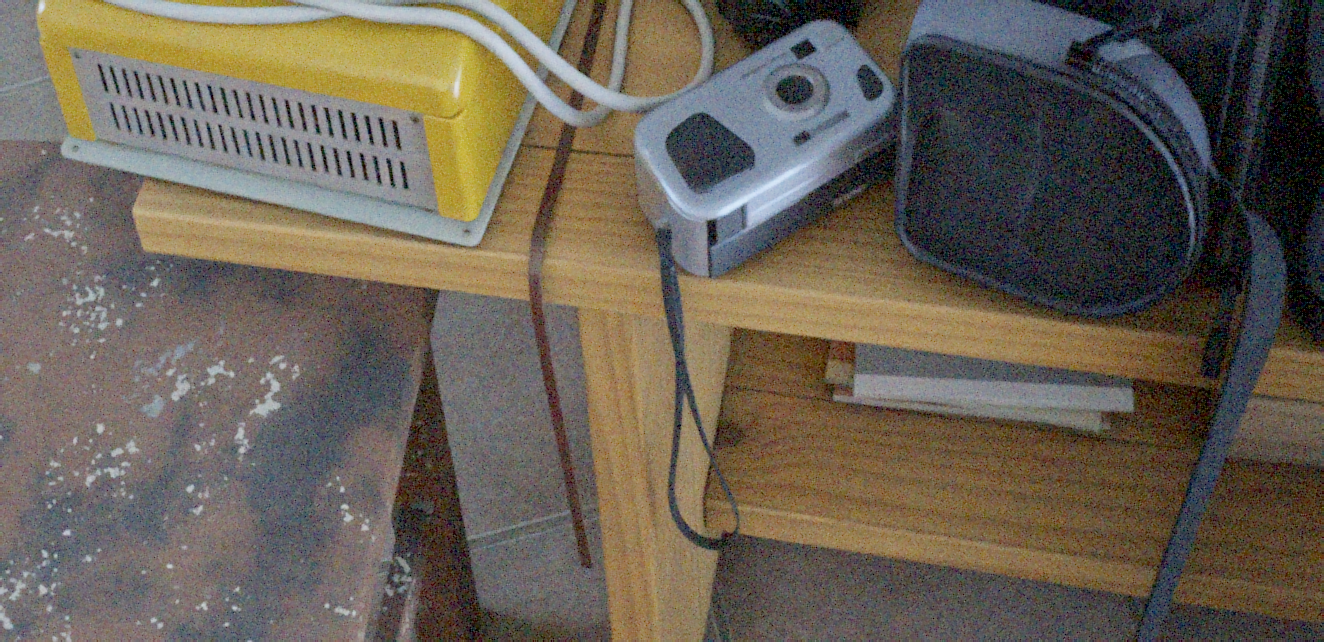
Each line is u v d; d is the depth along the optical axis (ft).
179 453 3.574
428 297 3.696
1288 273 2.878
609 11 3.556
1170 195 2.621
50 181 4.097
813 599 4.584
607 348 3.353
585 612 4.697
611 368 3.384
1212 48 2.641
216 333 3.735
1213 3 2.626
